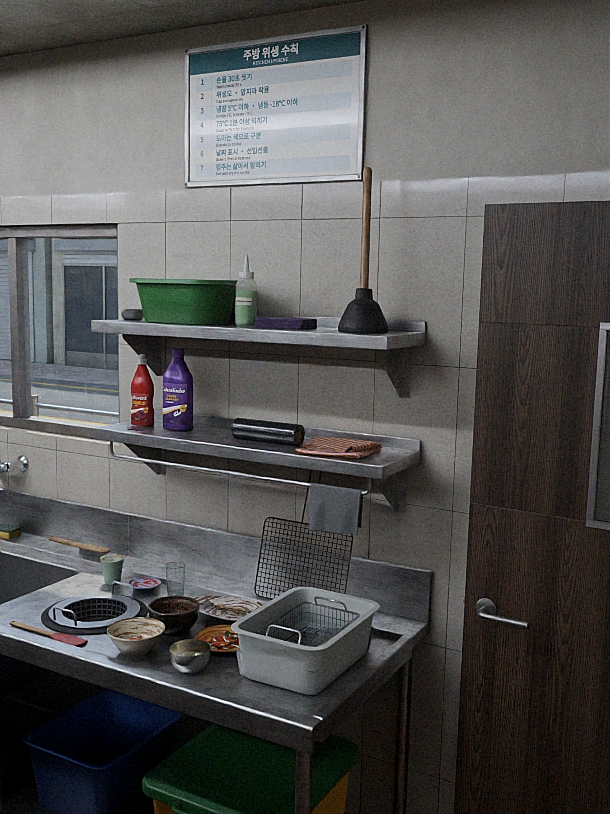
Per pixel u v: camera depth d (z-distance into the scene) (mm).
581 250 1968
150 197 2749
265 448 2368
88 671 2143
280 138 2484
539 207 2008
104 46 2769
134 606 2513
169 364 2605
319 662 2000
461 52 2209
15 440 3182
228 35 2540
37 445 3129
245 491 2700
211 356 2704
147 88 2705
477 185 2228
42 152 2952
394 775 2554
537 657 2134
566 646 2091
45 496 3139
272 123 2491
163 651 2243
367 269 2261
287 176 2487
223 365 2685
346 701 1977
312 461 2266
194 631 2376
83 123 2849
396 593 2463
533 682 2146
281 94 2466
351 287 2438
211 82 2577
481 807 2262
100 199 2851
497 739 2216
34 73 2929
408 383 2384
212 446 2420
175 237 2719
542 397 2055
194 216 2674
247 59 2507
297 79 2436
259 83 2497
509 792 2215
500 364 2101
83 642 2268
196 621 2446
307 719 1870
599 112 2063
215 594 2643
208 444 2426
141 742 2452
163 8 2424
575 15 2064
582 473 2023
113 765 2364
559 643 2099
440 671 2441
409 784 2533
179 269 2725
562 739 2122
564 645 2093
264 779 2185
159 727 2670
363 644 2222
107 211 2842
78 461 3037
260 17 2481
